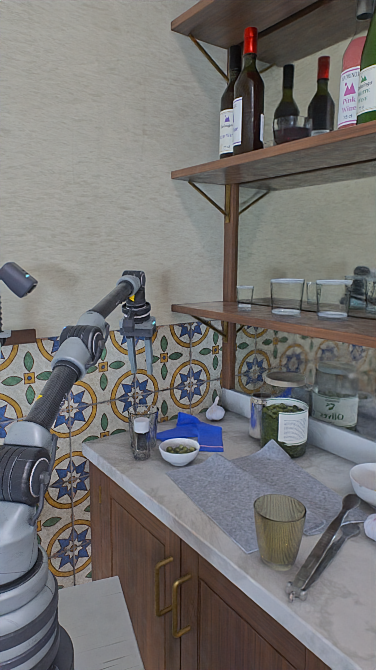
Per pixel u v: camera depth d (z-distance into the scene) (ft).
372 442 3.656
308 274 4.053
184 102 4.354
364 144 2.987
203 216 4.653
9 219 3.578
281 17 3.946
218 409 4.670
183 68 4.302
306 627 2.162
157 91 4.176
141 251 4.289
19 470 1.966
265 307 4.330
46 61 3.594
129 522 3.679
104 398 4.262
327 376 3.989
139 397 4.486
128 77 3.999
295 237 4.133
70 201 3.838
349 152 3.217
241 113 3.742
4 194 3.535
